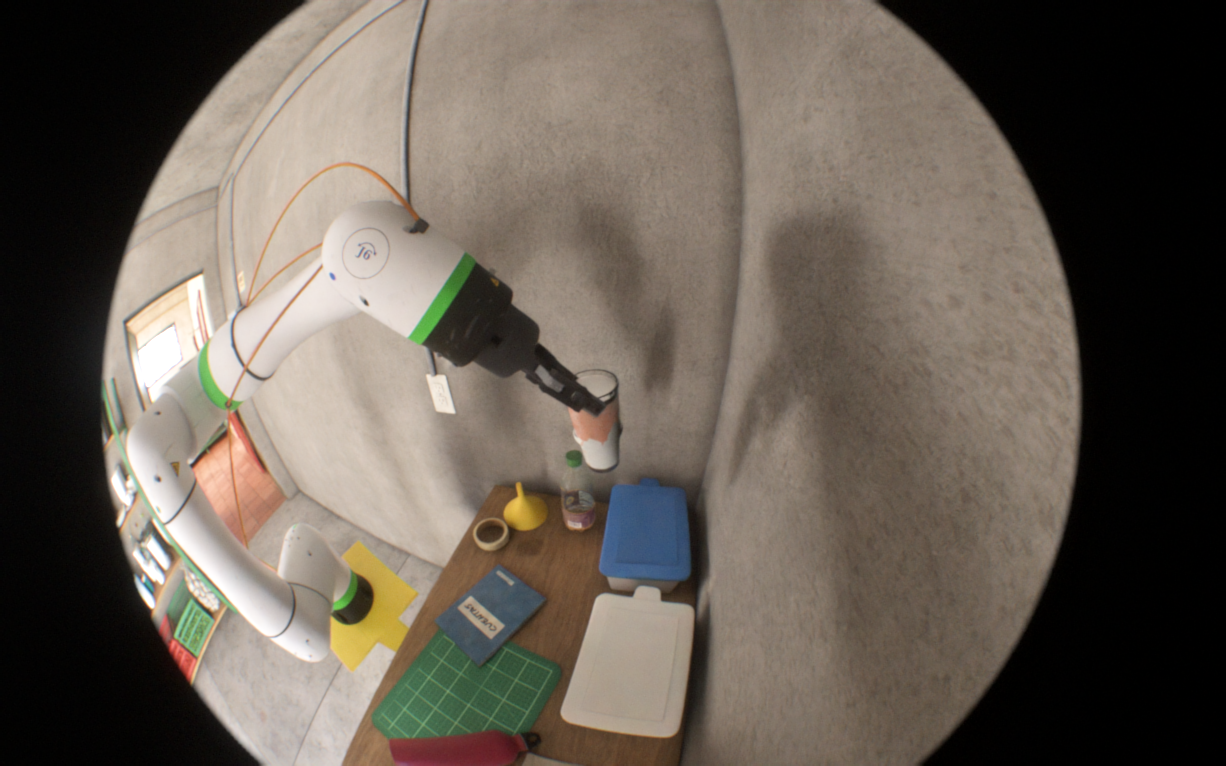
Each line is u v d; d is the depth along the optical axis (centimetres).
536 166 45.3
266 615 17.5
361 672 76.2
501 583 57.9
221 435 238.5
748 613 27.0
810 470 21.5
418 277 21.3
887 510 10.8
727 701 21.8
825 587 14.8
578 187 46.3
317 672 63.8
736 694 20.7
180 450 10.8
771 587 23.6
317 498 166.9
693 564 61.7
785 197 24.5
